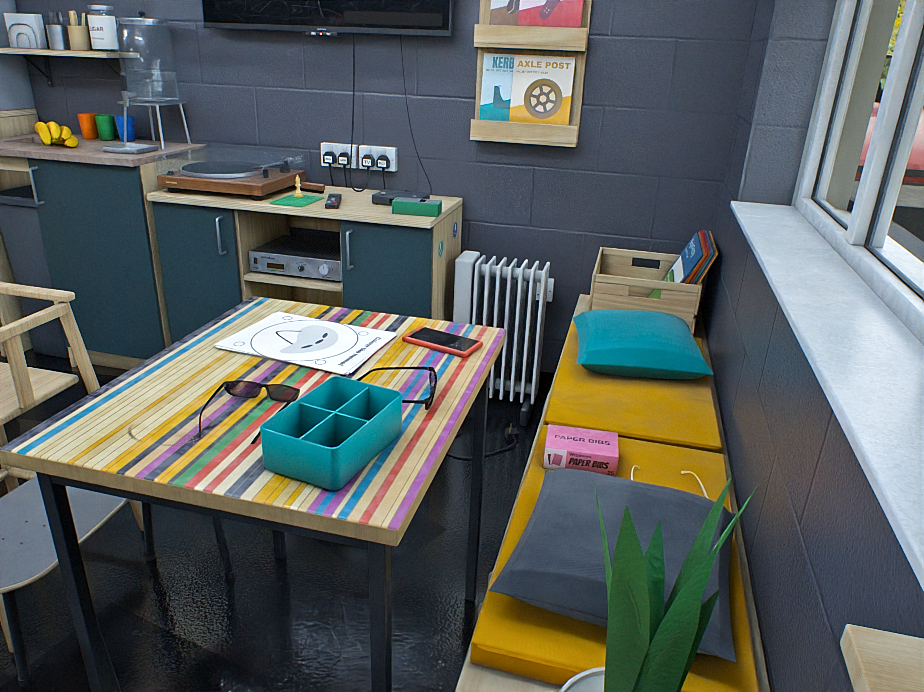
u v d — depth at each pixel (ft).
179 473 3.163
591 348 6.014
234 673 5.041
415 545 6.420
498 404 9.037
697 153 7.815
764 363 4.504
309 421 3.405
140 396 3.824
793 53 6.095
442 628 5.513
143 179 8.174
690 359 5.912
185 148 8.887
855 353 3.262
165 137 9.408
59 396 8.777
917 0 4.146
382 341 4.618
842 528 2.701
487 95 8.032
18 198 8.872
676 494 3.887
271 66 8.664
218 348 4.453
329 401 3.641
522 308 8.351
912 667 1.314
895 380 2.998
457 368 4.316
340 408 3.355
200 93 9.038
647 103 7.748
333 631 5.441
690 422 5.411
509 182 8.472
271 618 5.538
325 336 4.659
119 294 8.807
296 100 8.751
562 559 3.418
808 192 6.331
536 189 8.422
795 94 6.211
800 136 6.329
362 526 2.900
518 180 8.435
